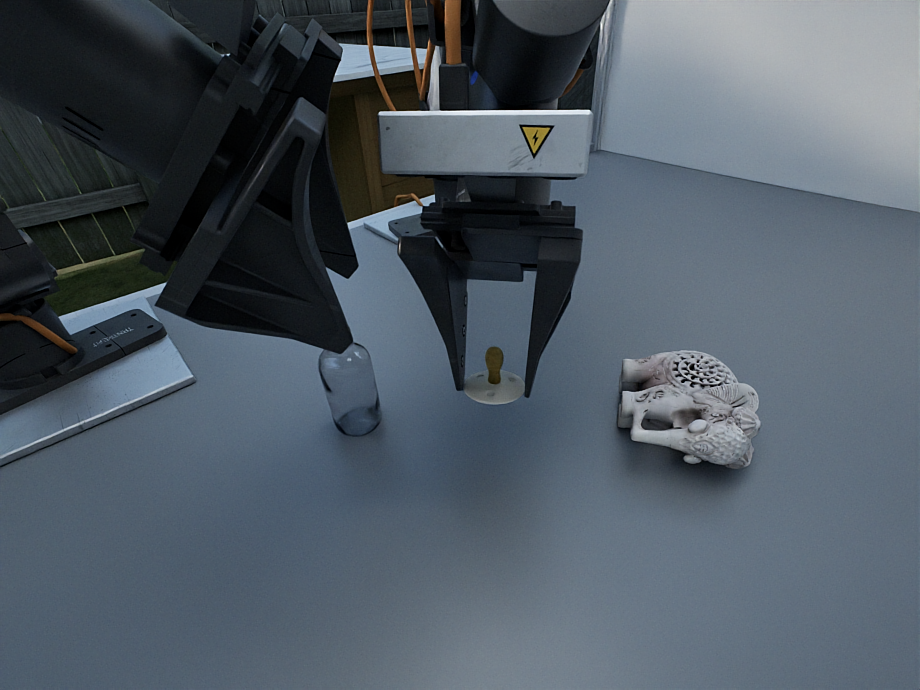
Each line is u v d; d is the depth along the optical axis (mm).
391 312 527
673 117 872
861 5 637
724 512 310
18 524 329
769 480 329
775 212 703
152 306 562
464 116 193
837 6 654
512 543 300
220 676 248
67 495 346
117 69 156
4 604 285
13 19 144
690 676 238
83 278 2393
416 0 2995
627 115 937
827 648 246
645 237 653
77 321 524
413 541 304
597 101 952
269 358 469
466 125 194
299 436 382
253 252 193
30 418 401
